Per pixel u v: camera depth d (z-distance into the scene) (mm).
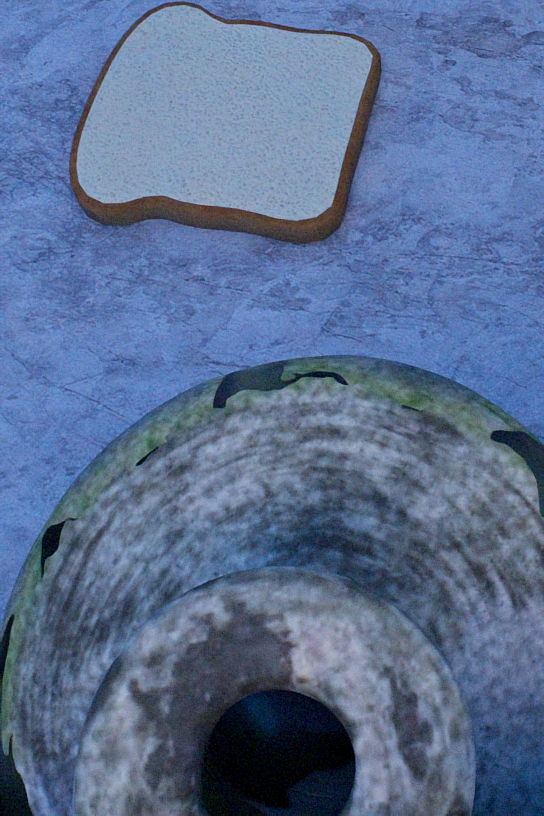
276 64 474
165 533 142
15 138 471
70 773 136
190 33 485
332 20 505
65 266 436
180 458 146
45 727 138
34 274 435
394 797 102
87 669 138
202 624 105
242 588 106
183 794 101
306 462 144
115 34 503
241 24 487
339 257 436
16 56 497
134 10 511
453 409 148
